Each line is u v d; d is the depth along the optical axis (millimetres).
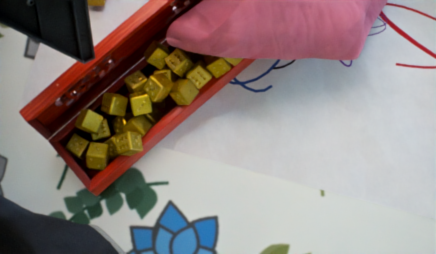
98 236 705
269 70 737
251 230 709
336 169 718
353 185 715
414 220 708
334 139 723
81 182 719
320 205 712
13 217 686
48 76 739
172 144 725
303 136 724
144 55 701
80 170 692
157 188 717
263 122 727
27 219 688
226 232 709
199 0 714
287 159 720
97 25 748
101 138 706
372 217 709
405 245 704
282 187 716
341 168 718
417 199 712
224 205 713
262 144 723
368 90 732
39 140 727
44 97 645
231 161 721
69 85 649
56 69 740
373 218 709
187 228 710
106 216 713
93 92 698
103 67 685
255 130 726
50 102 647
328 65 737
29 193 718
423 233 706
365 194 713
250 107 730
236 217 711
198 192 716
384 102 729
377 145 722
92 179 690
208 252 705
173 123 709
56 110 682
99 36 746
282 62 738
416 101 729
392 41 741
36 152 725
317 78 735
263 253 705
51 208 715
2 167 723
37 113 645
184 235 709
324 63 737
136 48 703
